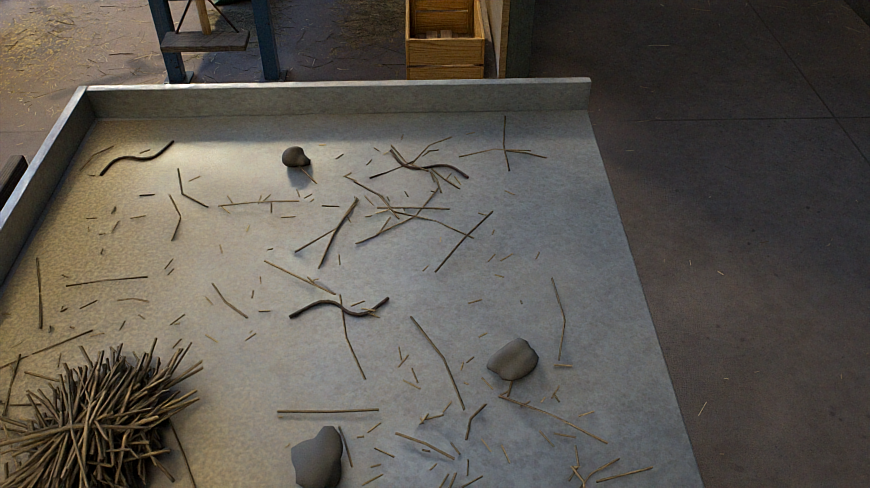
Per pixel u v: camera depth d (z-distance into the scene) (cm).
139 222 89.0
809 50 281.2
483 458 65.5
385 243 86.0
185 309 78.7
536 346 74.7
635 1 312.6
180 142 101.0
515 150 98.2
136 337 75.9
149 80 268.3
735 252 200.6
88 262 84.0
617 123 246.1
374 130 102.7
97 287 81.1
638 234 206.2
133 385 66.5
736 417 162.5
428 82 103.3
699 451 156.4
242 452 66.1
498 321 77.1
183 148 100.0
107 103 103.9
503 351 71.4
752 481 151.3
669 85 263.4
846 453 155.7
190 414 69.1
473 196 92.1
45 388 71.3
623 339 75.2
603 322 76.9
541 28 295.5
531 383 71.4
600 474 64.3
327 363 73.3
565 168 96.1
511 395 70.4
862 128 243.1
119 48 286.4
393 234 87.1
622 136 240.7
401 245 85.7
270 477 64.3
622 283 81.0
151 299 79.7
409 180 94.5
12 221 83.7
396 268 83.0
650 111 251.3
